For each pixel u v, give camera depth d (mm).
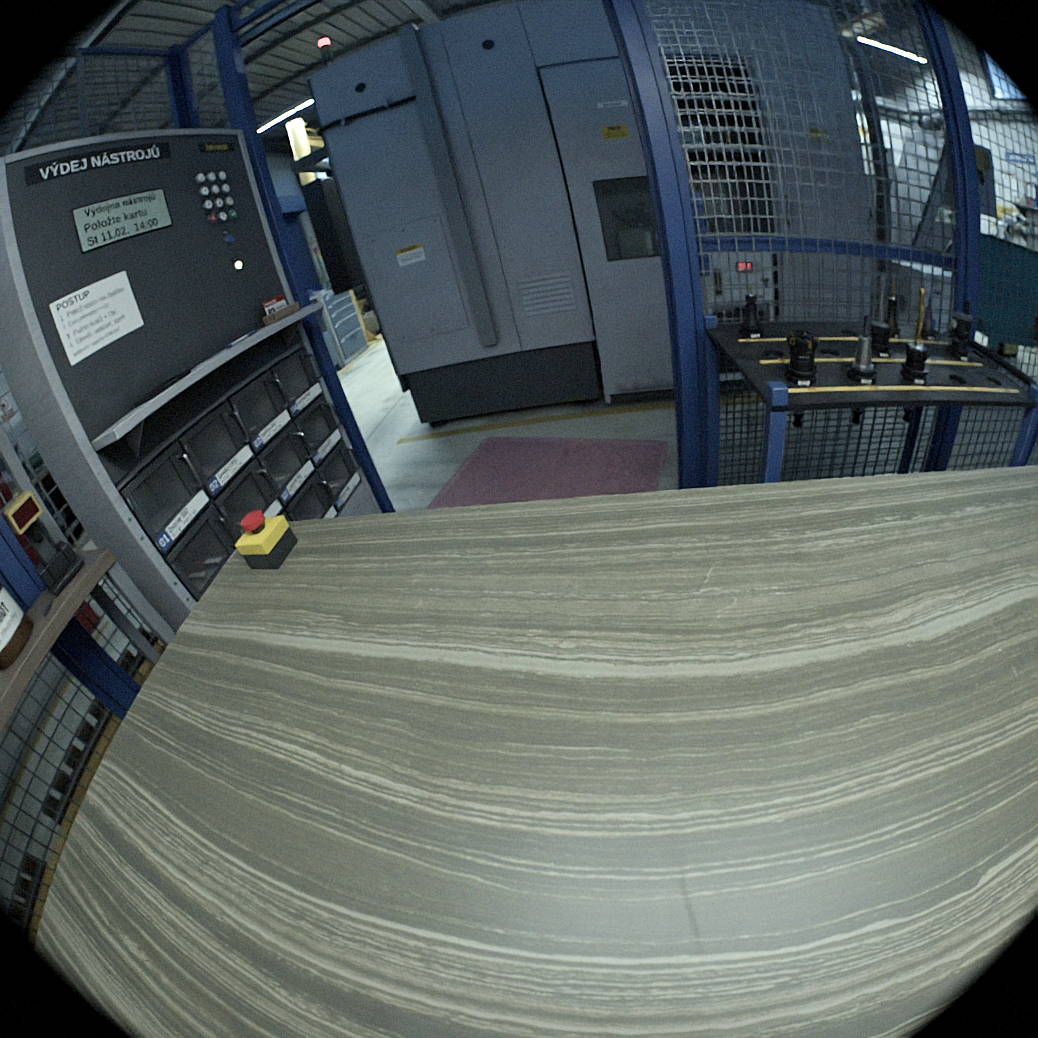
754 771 276
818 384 665
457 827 294
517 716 370
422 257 2171
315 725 393
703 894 212
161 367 691
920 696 262
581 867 252
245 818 308
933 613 316
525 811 297
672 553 486
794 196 1630
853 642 331
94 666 633
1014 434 1498
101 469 555
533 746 343
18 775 985
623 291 2157
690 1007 142
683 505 546
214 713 418
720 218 2195
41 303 380
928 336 768
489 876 257
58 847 399
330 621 513
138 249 574
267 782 341
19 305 336
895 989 83
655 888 225
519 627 452
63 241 387
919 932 111
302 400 1168
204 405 819
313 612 533
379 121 1673
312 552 642
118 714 671
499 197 1932
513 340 2433
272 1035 125
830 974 123
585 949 198
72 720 1334
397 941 215
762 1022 113
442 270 2211
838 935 146
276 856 276
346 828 300
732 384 2418
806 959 142
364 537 643
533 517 594
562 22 1244
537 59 1410
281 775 347
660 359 2362
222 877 252
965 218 639
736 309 2146
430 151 1788
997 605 282
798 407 626
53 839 755
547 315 2318
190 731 398
